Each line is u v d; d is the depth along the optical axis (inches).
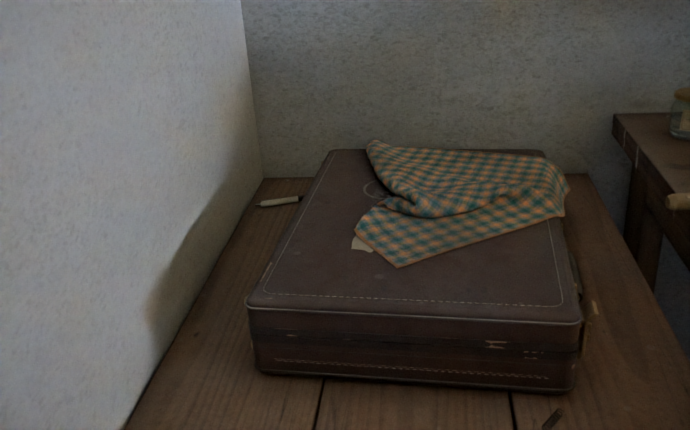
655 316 30.54
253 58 45.16
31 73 20.71
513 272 27.33
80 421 23.41
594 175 46.16
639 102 43.63
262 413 26.51
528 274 27.12
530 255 28.45
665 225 38.94
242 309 33.23
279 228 40.95
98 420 24.67
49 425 21.52
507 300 25.56
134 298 27.74
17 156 19.98
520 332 25.02
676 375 26.94
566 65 43.11
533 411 25.65
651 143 38.87
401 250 29.46
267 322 26.96
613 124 44.02
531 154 38.65
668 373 27.08
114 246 26.03
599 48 42.42
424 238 30.31
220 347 30.56
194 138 34.92
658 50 42.08
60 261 22.24
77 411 23.22
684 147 38.00
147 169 29.12
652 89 43.18
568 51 42.71
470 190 33.21
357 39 43.84
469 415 25.68
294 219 33.04
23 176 20.27
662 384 26.53
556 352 25.13
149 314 29.19
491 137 45.77
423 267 28.14
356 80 45.05
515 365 25.72
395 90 45.06
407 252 29.26
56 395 21.94
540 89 43.97
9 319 19.54
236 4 42.69
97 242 24.71
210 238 37.30
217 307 33.54
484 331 25.29
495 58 43.40
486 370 26.06
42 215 21.24
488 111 45.00
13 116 19.80
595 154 45.50
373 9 42.88
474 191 33.08
